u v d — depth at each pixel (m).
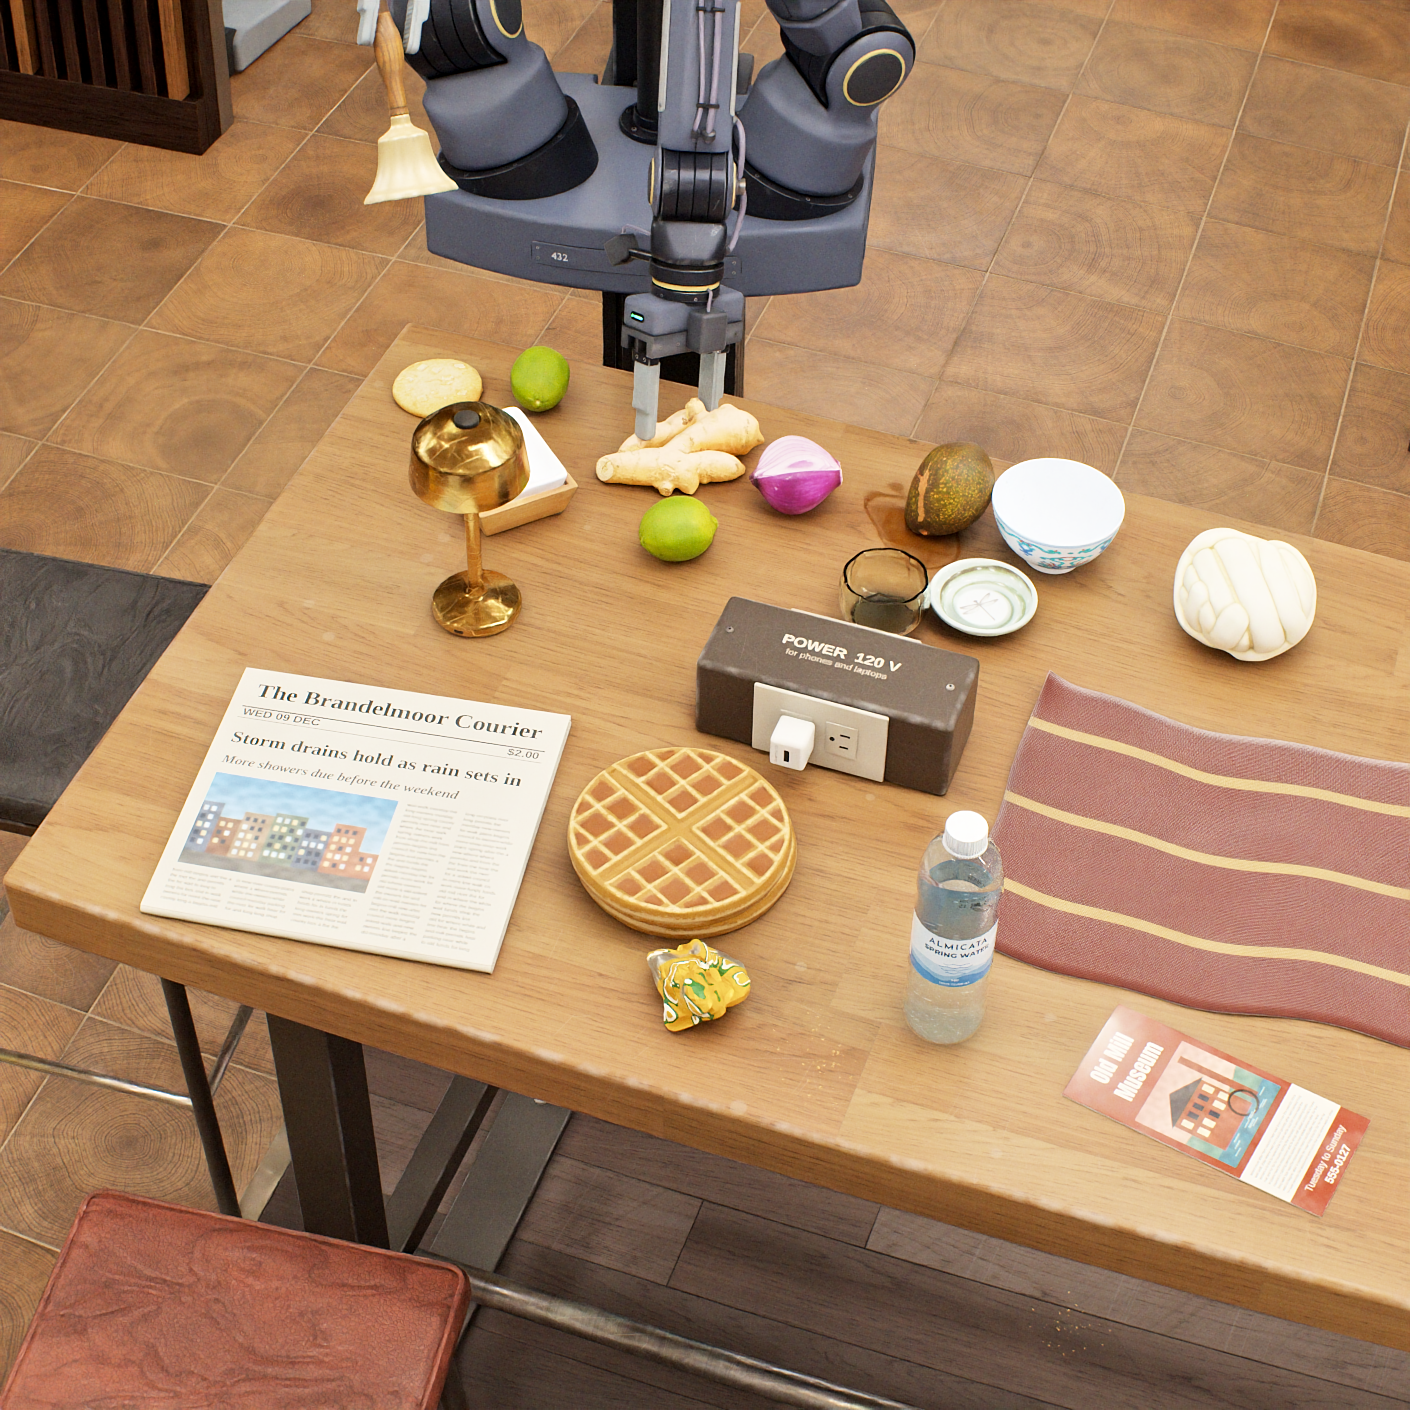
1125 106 4.636
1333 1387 2.692
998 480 2.255
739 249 2.546
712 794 2.008
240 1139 2.937
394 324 4.104
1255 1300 1.760
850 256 2.575
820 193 2.544
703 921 1.928
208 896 1.966
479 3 2.461
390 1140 2.940
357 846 2.006
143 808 2.045
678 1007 1.881
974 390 3.985
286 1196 2.879
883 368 4.024
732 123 2.258
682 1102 1.845
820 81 2.451
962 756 2.095
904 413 3.940
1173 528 2.308
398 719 2.109
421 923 1.949
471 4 2.459
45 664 2.562
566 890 1.986
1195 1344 2.739
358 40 2.120
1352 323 4.140
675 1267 2.816
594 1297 2.787
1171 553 2.282
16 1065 2.737
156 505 3.771
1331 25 4.895
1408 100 4.688
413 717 2.111
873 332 4.094
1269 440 3.905
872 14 2.433
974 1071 1.859
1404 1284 1.717
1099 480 2.268
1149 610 2.226
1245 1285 1.752
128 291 4.178
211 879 1.979
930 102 4.626
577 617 2.214
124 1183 2.887
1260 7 4.938
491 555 2.273
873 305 4.149
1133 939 1.948
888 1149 1.808
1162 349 4.073
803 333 4.090
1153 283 4.210
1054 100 4.641
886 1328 2.758
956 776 2.078
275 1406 1.943
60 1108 2.963
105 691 2.531
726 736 2.103
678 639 2.195
